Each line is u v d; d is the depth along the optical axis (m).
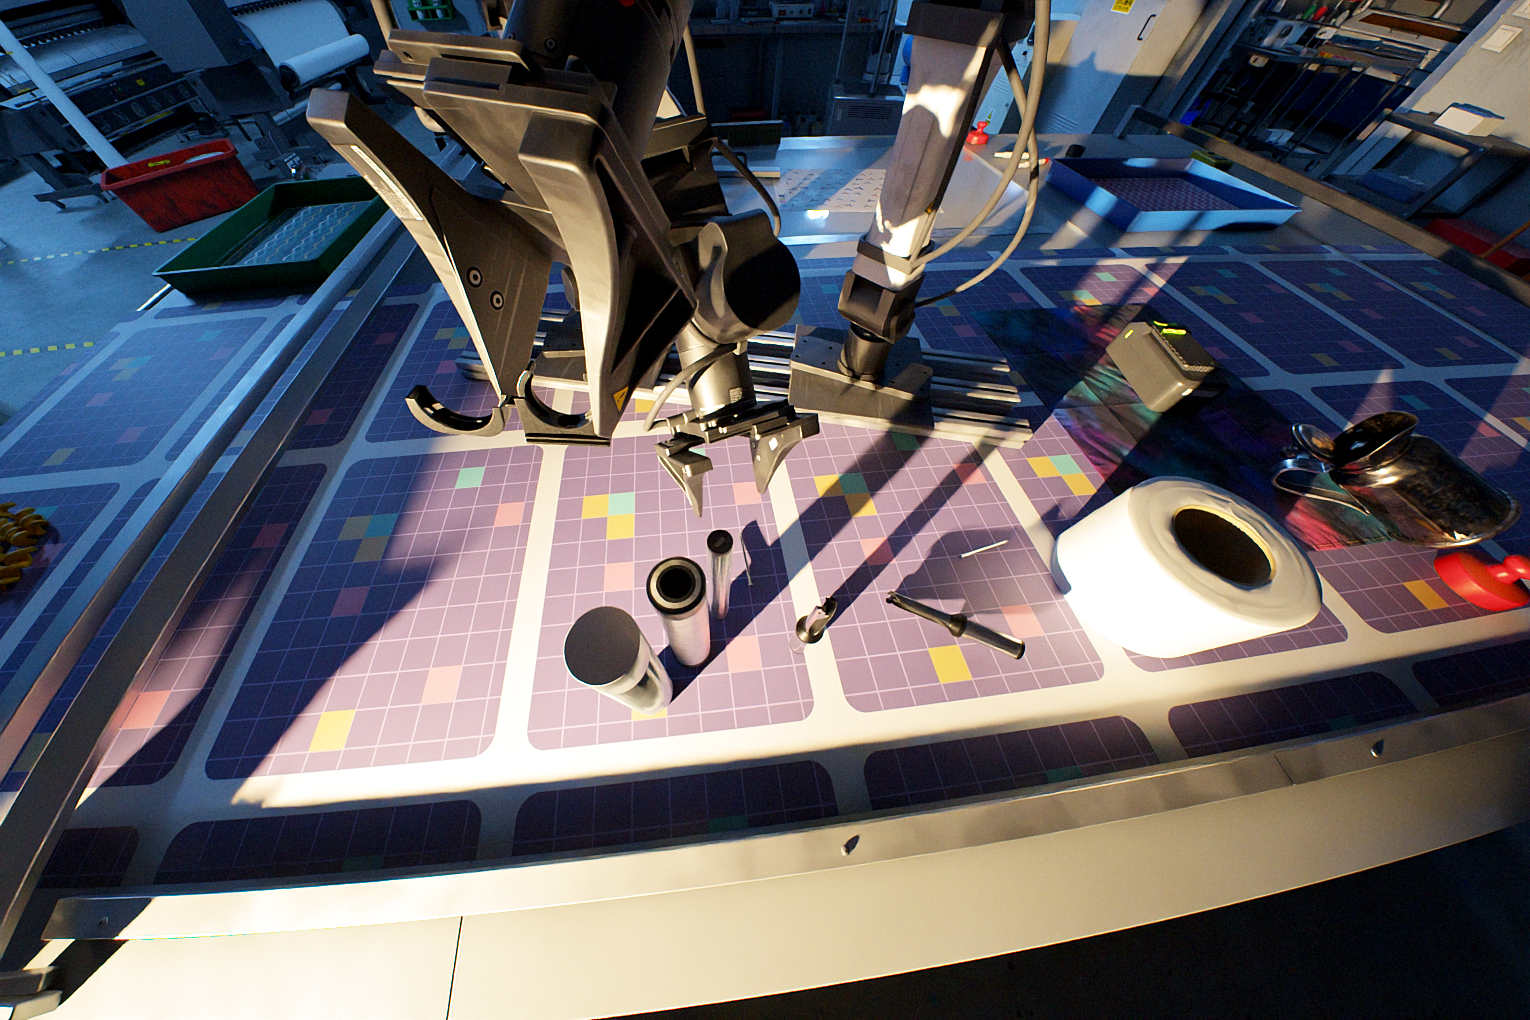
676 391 0.569
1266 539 0.343
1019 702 0.368
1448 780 0.324
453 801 0.326
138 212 2.860
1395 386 0.621
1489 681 0.368
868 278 0.437
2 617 0.407
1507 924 0.838
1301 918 0.871
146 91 3.595
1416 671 0.376
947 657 0.391
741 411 0.318
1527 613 0.406
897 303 0.441
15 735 0.306
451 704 0.367
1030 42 3.314
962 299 0.750
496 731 0.355
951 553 0.454
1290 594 0.314
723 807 0.325
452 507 0.490
